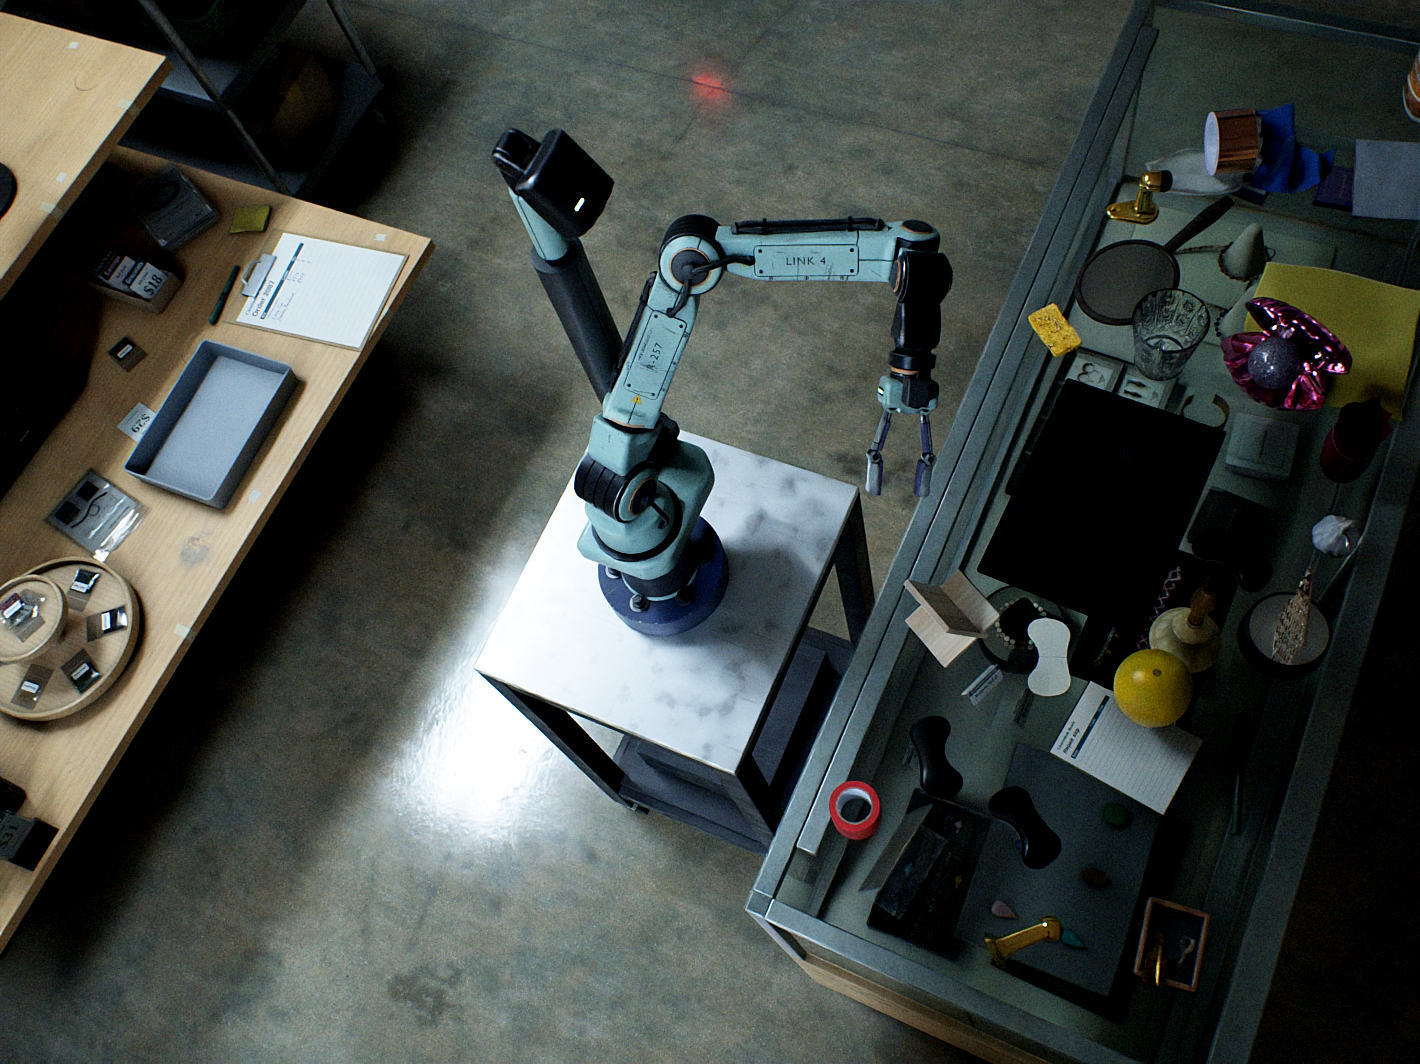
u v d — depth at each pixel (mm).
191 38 2843
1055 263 1774
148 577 2323
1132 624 1529
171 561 2329
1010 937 1381
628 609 1665
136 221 2691
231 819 2643
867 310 2904
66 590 2308
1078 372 2186
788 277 1285
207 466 2398
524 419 2931
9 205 2240
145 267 2553
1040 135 3027
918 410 1259
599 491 1432
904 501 2695
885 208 3012
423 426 2967
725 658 1665
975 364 2802
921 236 1247
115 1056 2480
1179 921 1390
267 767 2678
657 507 1472
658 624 1652
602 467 1431
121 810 2691
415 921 2494
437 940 2472
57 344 2586
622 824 2508
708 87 3253
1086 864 1641
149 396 2494
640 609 1661
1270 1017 2190
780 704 2222
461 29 3480
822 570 1695
